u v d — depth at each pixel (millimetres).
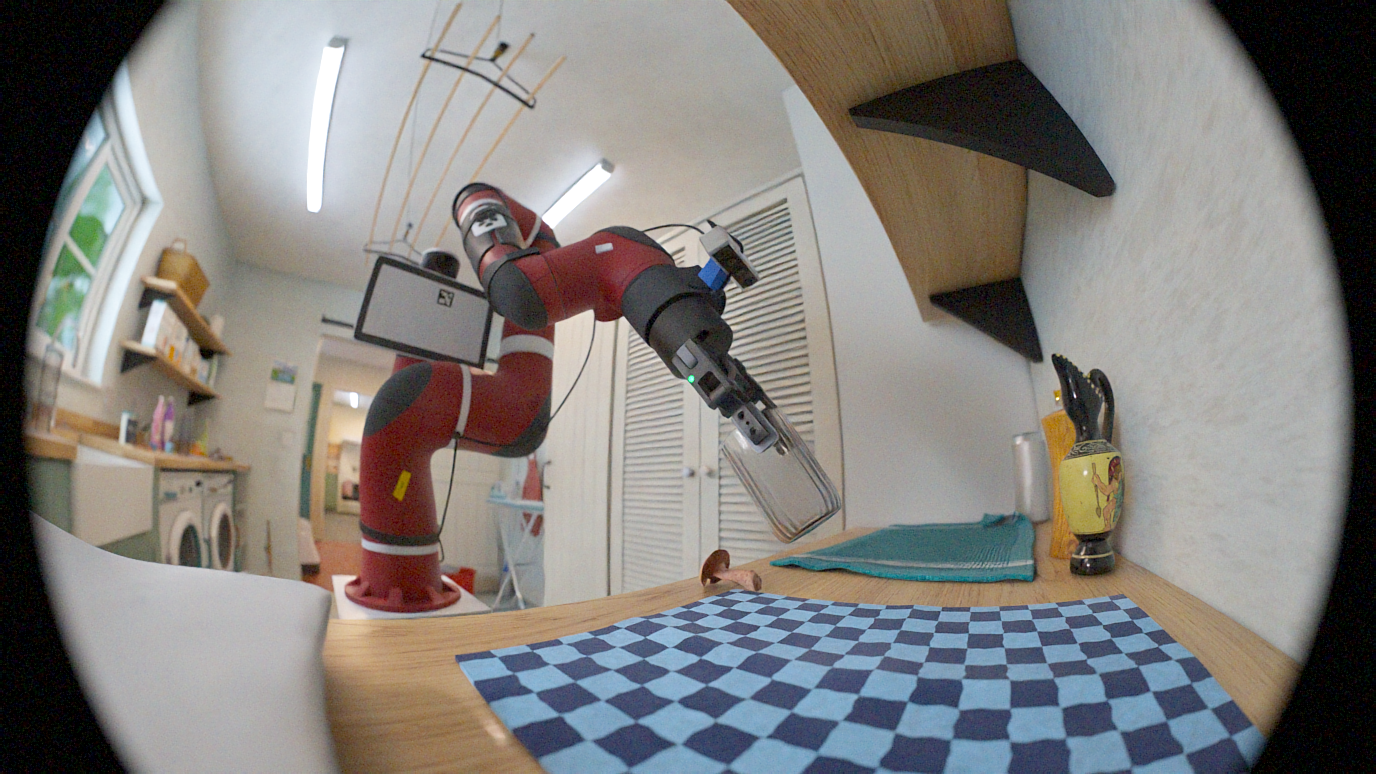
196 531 643
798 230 1041
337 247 1692
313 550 2072
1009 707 73
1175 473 102
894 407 756
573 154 1430
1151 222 87
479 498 2935
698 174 1600
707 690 131
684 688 133
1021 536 353
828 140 943
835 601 255
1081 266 220
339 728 57
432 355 546
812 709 109
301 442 1855
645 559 1271
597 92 1107
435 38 686
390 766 53
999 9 105
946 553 354
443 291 565
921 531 556
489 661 137
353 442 6484
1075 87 95
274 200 1067
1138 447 158
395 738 66
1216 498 55
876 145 302
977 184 316
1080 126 118
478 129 1183
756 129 1308
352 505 5917
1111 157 100
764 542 981
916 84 215
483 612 477
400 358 502
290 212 1219
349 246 1724
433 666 122
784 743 90
